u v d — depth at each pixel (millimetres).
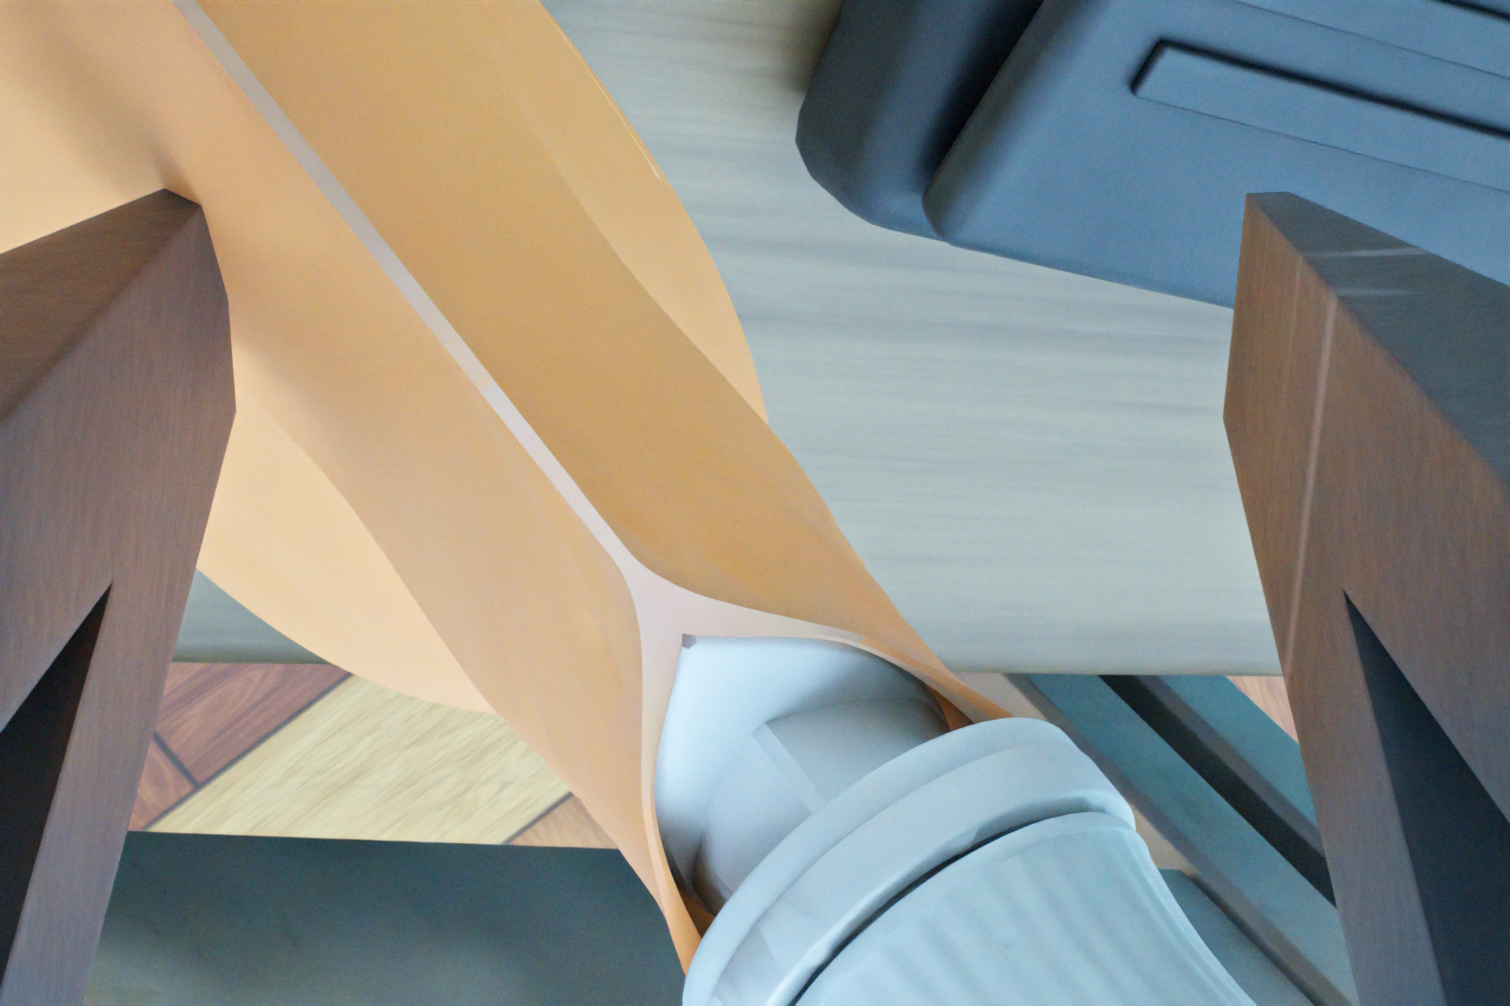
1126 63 369
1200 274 393
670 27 389
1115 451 442
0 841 124
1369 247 136
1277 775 531
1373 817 129
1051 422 436
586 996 422
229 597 398
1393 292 130
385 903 427
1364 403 127
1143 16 366
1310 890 501
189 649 399
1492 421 117
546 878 443
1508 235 405
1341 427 130
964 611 444
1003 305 425
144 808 1350
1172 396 442
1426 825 125
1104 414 439
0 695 118
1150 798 511
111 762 133
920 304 420
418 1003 410
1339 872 134
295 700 1357
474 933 427
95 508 128
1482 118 392
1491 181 396
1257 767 532
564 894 441
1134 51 369
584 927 436
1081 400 437
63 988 129
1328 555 133
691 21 390
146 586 136
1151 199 383
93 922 133
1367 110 383
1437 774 127
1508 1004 121
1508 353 123
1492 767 114
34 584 121
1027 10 380
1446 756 127
